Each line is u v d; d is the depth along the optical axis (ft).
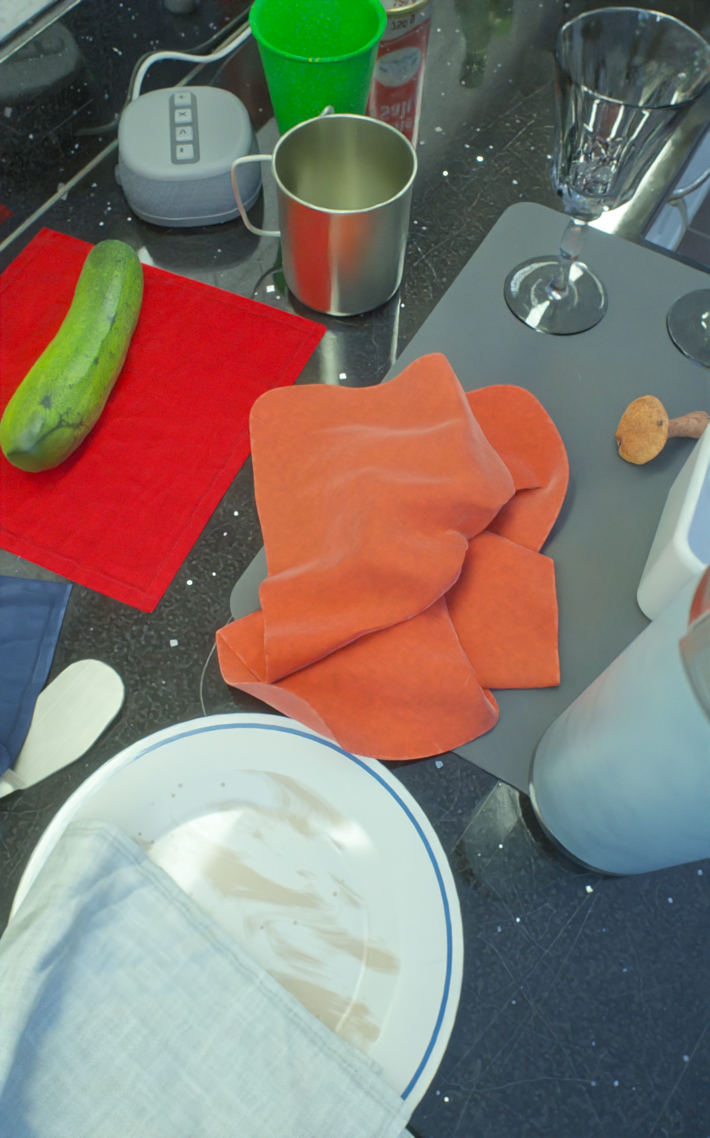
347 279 1.586
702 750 0.705
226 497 1.516
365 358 1.663
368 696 1.319
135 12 1.790
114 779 1.241
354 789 1.245
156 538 1.472
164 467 1.538
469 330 1.689
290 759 1.264
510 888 1.228
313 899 1.200
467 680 1.270
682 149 1.962
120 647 1.385
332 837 1.235
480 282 1.748
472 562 1.422
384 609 1.334
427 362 1.553
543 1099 1.109
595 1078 1.121
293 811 1.251
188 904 1.182
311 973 1.157
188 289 1.732
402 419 1.550
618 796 0.914
